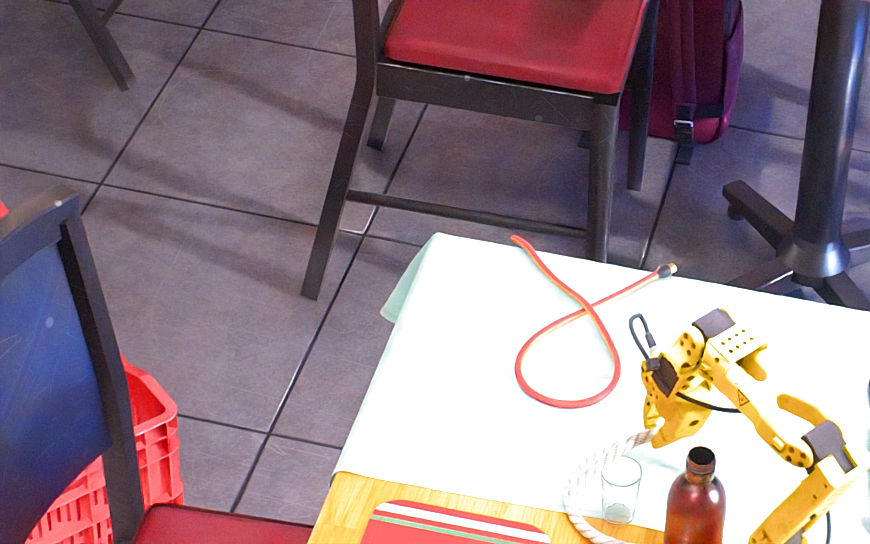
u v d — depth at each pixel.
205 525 2.479
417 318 2.311
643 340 2.314
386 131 3.805
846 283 3.541
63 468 2.370
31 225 2.236
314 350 3.433
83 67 3.955
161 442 3.006
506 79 3.252
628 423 2.217
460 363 2.265
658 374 1.908
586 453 2.180
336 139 3.849
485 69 3.226
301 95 3.939
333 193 3.394
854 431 2.232
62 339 2.327
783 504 1.860
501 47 3.237
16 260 2.232
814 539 2.114
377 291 3.550
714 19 3.759
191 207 3.677
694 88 3.834
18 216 2.234
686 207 3.776
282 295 3.525
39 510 2.340
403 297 2.475
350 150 3.344
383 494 2.119
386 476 2.136
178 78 3.951
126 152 3.777
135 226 3.629
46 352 2.310
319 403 3.344
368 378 3.394
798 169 3.881
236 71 3.980
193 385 3.353
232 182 3.736
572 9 3.326
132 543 2.459
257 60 4.011
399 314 2.327
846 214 3.794
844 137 3.423
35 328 2.287
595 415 2.222
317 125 3.875
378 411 2.201
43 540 2.949
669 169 3.854
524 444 2.183
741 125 3.969
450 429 2.192
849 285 3.539
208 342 3.429
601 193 3.312
